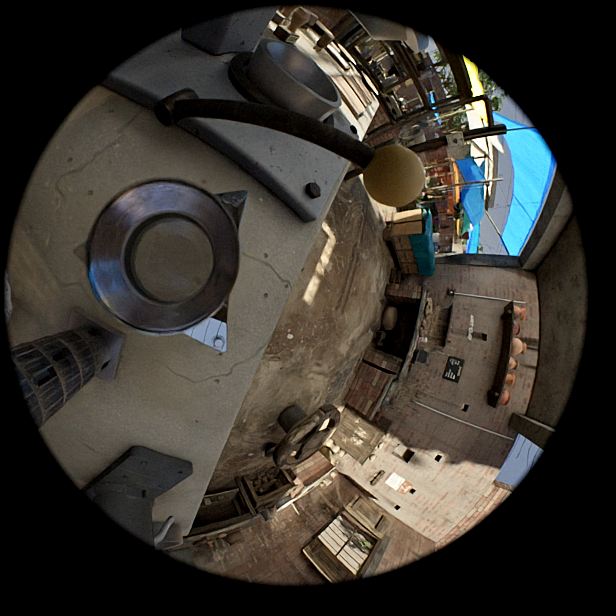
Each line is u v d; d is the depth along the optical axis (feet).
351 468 5.510
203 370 0.288
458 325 5.490
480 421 2.504
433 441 3.686
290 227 0.389
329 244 4.462
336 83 0.362
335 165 0.402
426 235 5.306
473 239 8.810
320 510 2.867
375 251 6.709
